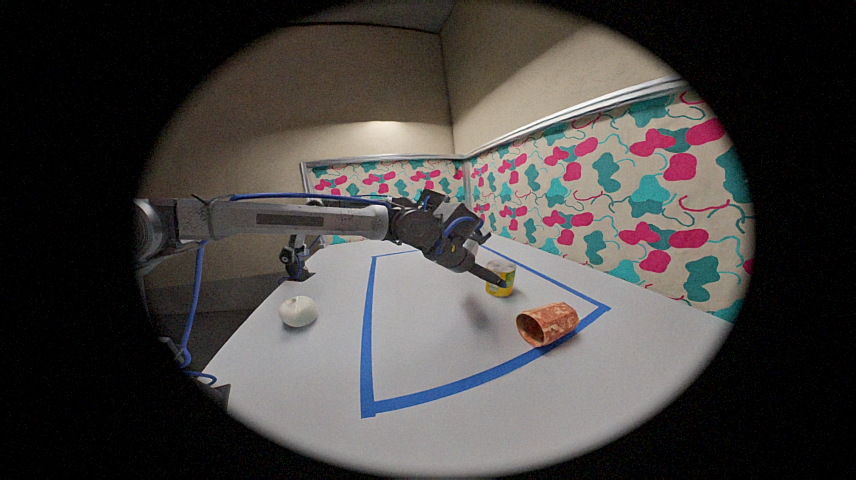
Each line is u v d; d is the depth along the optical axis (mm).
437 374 199
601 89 288
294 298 306
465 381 183
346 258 751
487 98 759
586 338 223
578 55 265
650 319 212
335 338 270
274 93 667
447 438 96
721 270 141
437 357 234
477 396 155
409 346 261
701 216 178
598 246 449
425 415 129
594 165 396
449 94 1106
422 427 111
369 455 68
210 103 473
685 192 200
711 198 152
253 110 660
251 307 1084
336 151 1027
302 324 280
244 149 749
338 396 147
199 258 105
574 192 492
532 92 507
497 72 599
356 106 942
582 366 170
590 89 316
